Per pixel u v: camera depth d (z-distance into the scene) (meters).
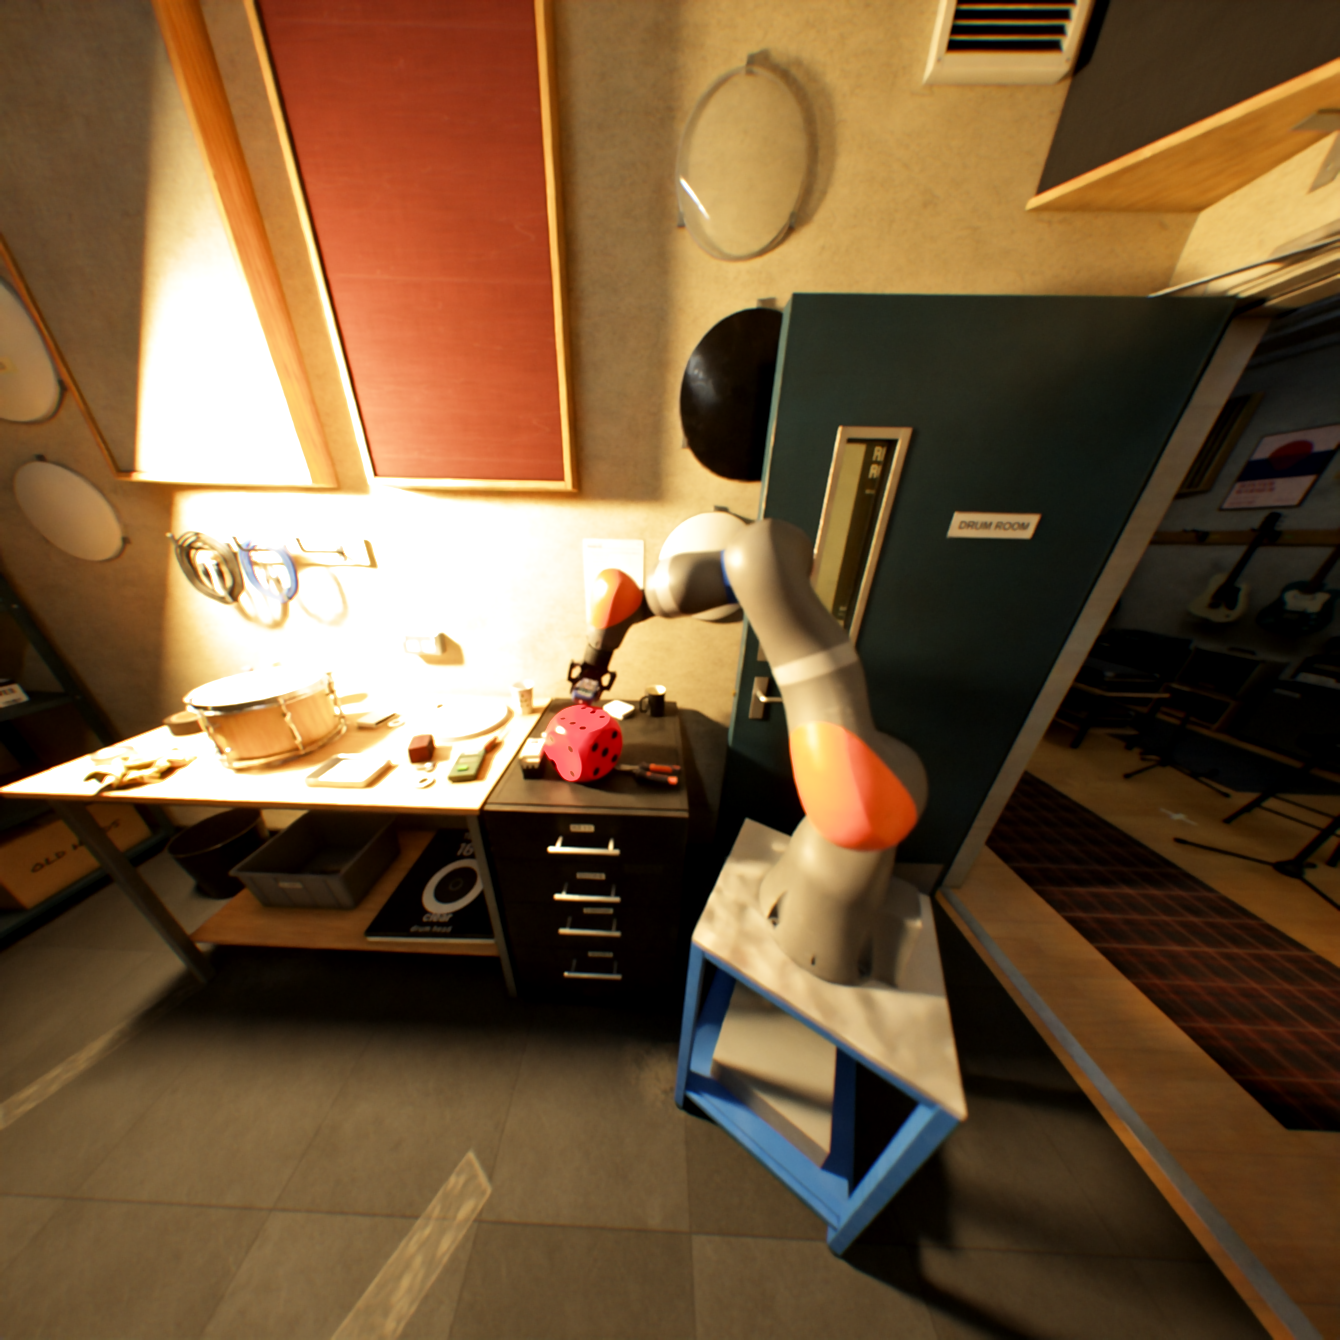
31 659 1.379
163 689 1.417
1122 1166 0.877
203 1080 0.979
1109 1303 0.718
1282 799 1.962
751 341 0.925
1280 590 2.870
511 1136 0.900
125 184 0.792
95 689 1.426
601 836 0.830
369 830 1.434
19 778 1.416
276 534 1.170
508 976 1.122
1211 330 0.782
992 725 1.188
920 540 0.968
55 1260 0.735
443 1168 0.852
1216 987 1.236
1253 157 0.708
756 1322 0.693
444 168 0.770
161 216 0.811
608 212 0.854
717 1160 0.872
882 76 0.762
